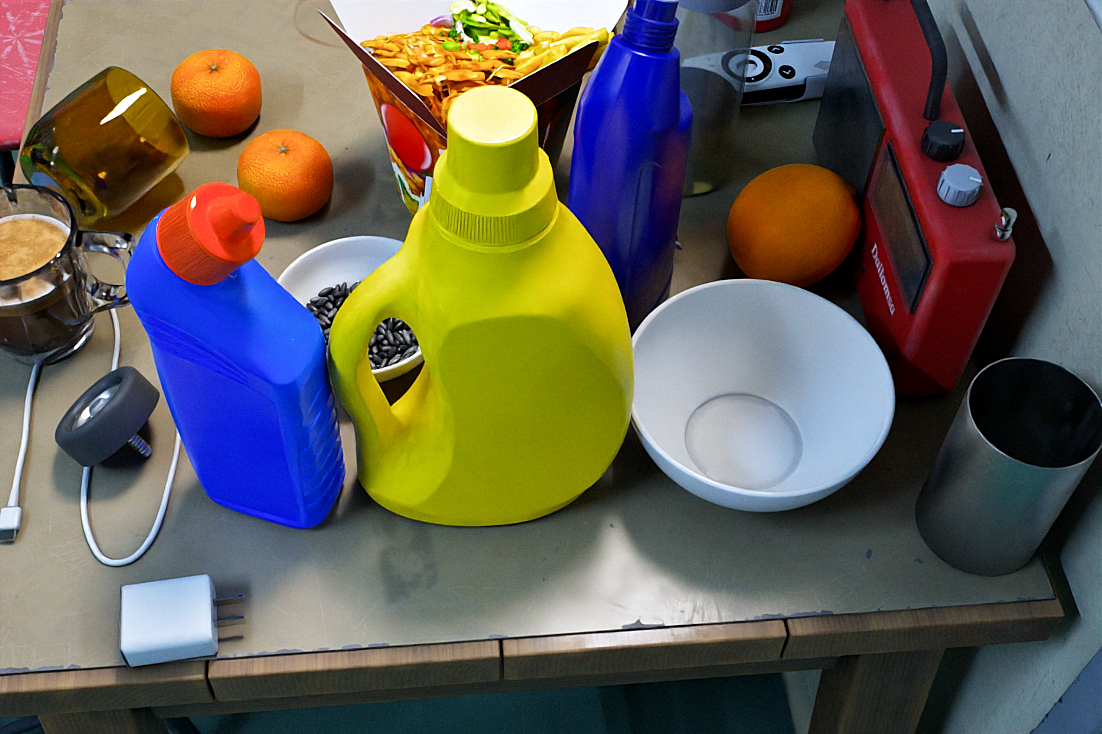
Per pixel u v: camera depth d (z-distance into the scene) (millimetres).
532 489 721
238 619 697
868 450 723
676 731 1456
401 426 724
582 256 621
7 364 813
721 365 798
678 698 1479
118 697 704
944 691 969
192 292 601
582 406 670
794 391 792
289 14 1020
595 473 726
